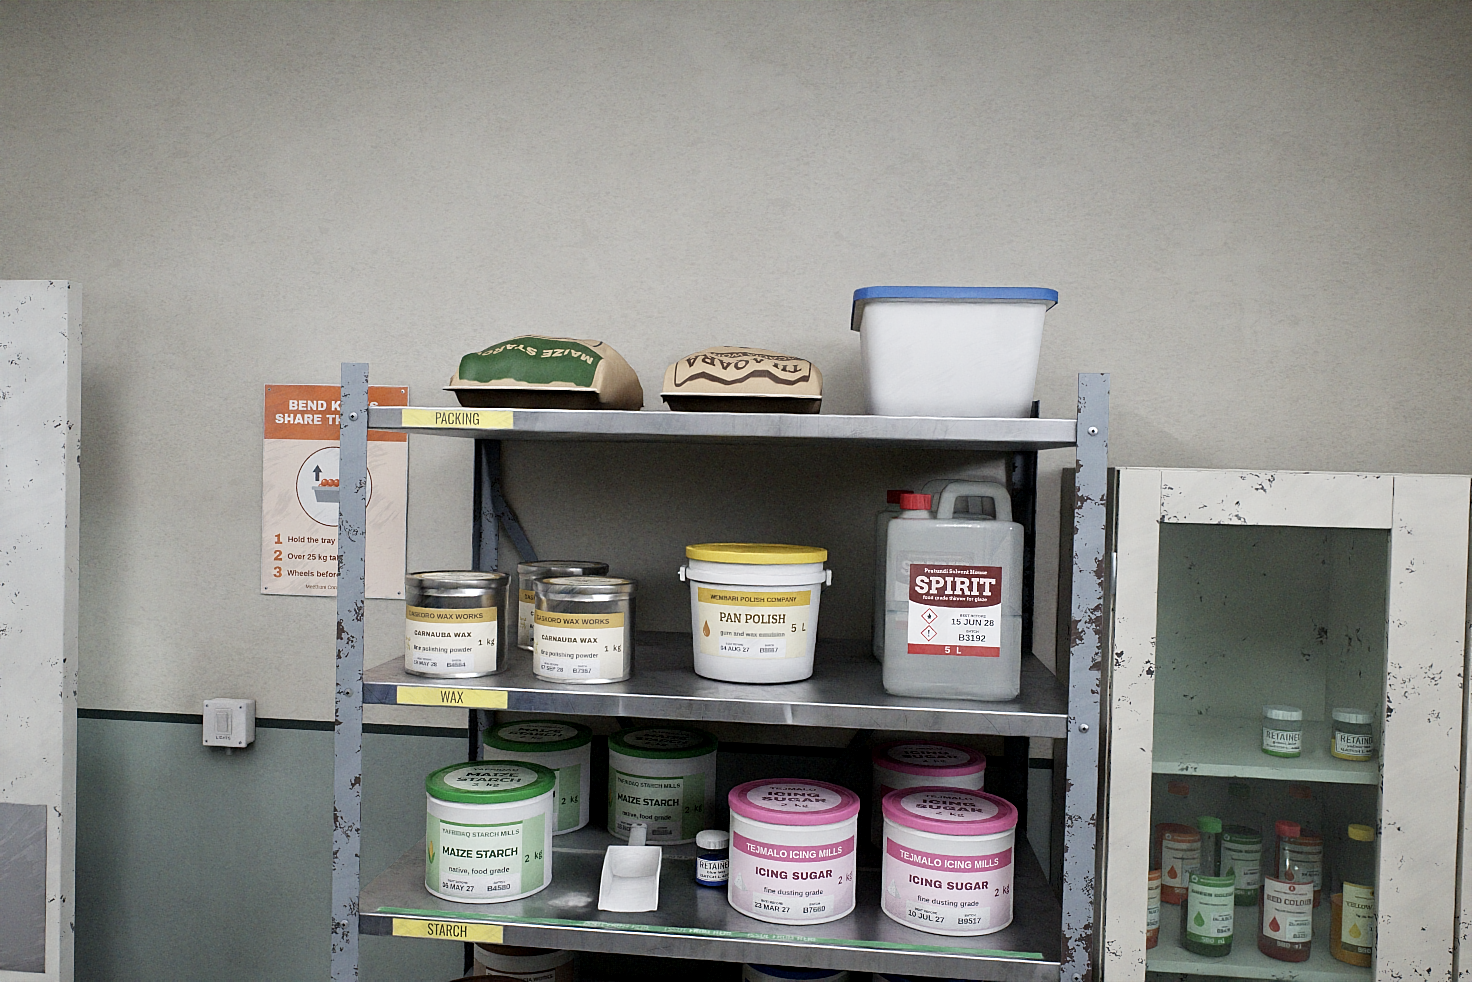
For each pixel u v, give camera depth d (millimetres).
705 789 1950
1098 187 2055
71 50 2279
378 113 2208
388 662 1743
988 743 2095
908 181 2094
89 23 2273
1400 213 1997
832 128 2108
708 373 1665
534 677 1650
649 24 2144
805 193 2116
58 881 1986
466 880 1640
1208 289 2036
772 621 1628
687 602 2155
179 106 2254
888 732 2116
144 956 2295
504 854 1646
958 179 2083
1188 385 2043
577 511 2176
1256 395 2030
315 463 2227
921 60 2087
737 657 1634
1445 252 1990
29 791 1990
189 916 2282
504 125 2179
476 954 1990
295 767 2251
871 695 1578
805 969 1902
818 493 2123
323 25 2217
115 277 2276
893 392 1598
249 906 2267
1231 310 2032
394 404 2206
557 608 1611
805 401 1645
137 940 2296
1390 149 1997
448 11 2188
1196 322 2040
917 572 1561
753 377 1658
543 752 1936
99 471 2288
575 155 2164
